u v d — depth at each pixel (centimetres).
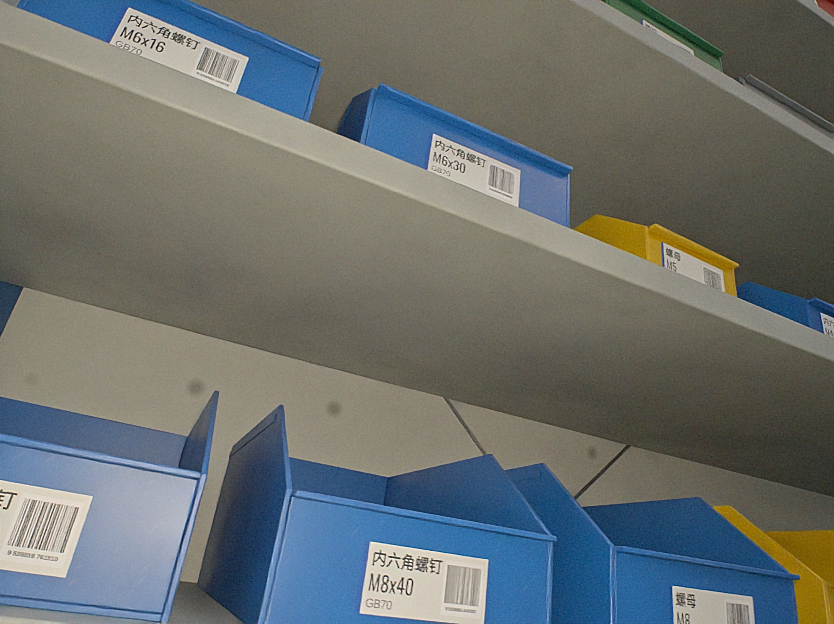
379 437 81.3
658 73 66.8
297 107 43.1
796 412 73.0
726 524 54.9
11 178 45.9
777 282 104.4
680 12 92.9
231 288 60.0
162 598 30.0
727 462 101.1
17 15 33.6
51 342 67.8
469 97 73.9
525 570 39.3
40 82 35.4
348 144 40.8
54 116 38.2
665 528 61.6
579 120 75.1
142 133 38.8
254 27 68.0
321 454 77.0
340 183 41.2
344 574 34.0
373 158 41.3
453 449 85.6
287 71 43.8
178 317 69.7
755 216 88.1
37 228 53.2
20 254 58.9
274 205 44.8
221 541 52.1
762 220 88.8
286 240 49.5
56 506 29.2
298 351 75.5
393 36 66.8
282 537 33.3
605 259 48.2
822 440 82.6
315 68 45.1
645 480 99.2
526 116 75.6
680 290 51.0
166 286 61.7
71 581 28.5
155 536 30.8
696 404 74.9
